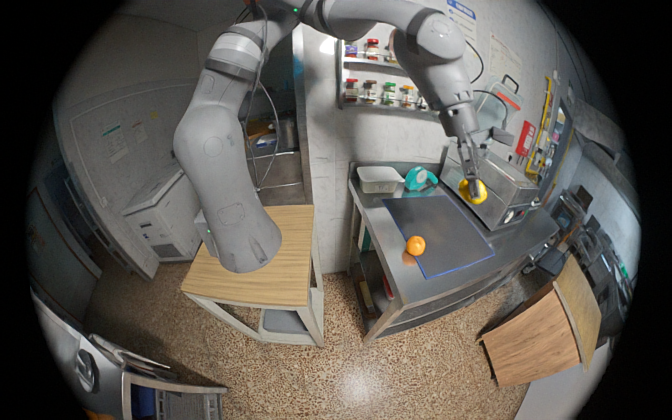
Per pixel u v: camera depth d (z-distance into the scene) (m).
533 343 0.381
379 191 0.747
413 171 0.716
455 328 1.014
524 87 0.424
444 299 0.741
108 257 1.352
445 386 0.705
